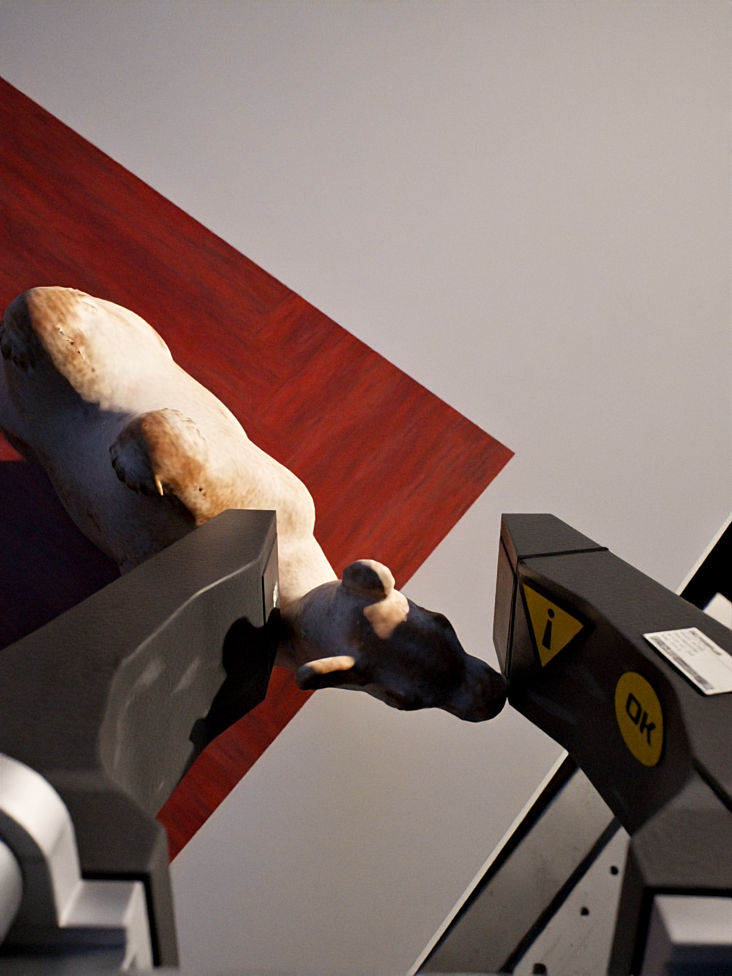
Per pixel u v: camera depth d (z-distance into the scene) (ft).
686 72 0.859
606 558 0.381
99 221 0.771
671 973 0.185
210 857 0.562
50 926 0.189
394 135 0.822
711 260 0.764
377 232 0.774
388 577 0.374
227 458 0.469
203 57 0.863
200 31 0.878
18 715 0.262
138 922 0.198
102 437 0.467
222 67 0.857
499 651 0.438
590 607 0.338
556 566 0.373
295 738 0.593
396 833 0.569
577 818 1.602
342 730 0.596
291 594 0.479
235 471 0.474
